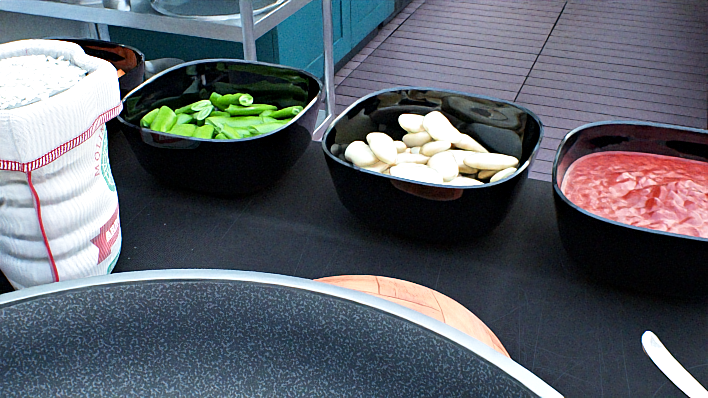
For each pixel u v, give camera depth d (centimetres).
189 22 159.5
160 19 161.9
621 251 46.6
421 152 59.4
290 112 62.1
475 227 52.0
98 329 28.9
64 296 28.2
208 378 29.7
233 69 68.7
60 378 29.0
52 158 45.0
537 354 46.3
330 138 56.6
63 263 48.7
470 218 51.2
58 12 171.2
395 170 53.4
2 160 43.9
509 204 52.7
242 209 60.5
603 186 53.6
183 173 58.3
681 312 49.4
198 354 29.6
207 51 226.1
